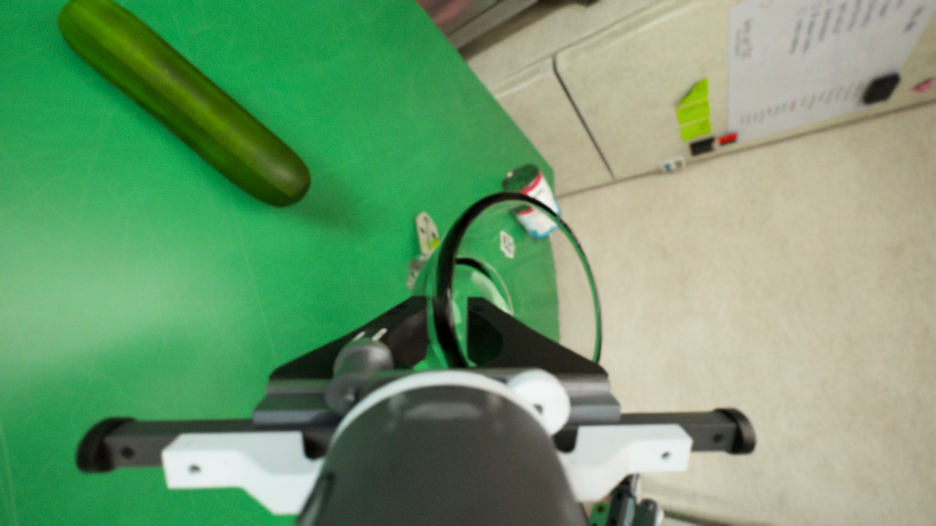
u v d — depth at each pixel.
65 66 0.200
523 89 0.897
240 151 0.229
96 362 0.193
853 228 0.927
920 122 0.910
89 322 0.193
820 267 0.943
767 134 1.022
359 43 0.392
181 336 0.225
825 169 0.994
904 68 0.793
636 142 1.082
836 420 0.849
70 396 0.184
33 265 0.180
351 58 0.379
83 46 0.187
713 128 1.008
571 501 0.058
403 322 0.144
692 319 1.078
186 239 0.235
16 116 0.182
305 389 0.098
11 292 0.173
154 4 0.239
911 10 0.670
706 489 0.950
